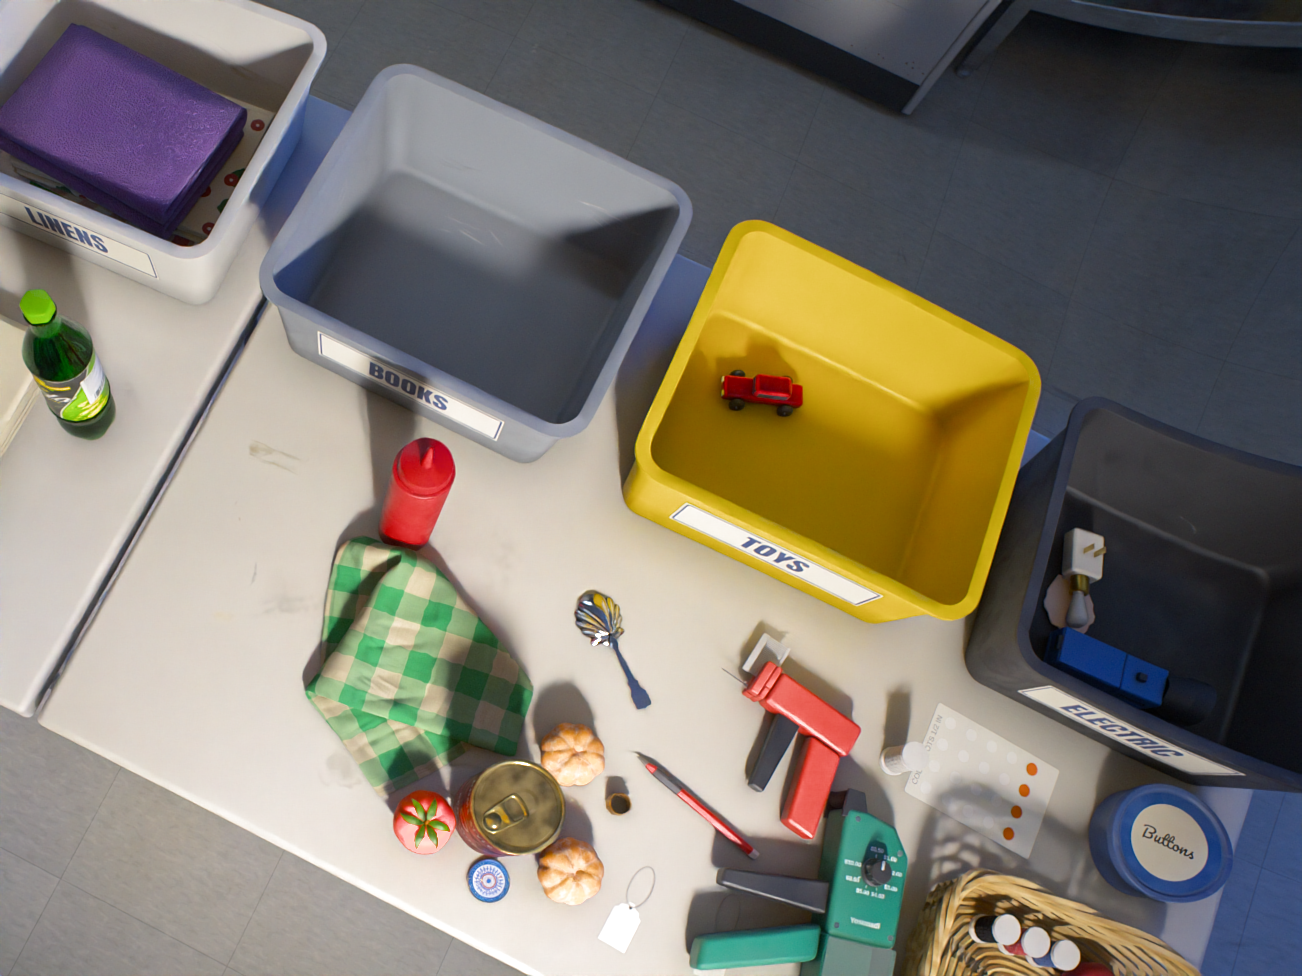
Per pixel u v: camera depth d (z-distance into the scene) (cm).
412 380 101.0
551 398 109.4
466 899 98.8
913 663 103.6
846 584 97.4
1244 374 191.2
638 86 204.3
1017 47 207.6
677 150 201.1
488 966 168.4
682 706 102.7
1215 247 197.1
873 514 106.6
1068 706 96.2
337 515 107.0
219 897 170.8
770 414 109.0
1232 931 168.9
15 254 113.5
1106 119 203.7
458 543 106.4
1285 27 183.4
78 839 172.8
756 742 102.0
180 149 104.9
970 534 95.6
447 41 206.5
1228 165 200.8
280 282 101.9
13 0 106.1
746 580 105.5
